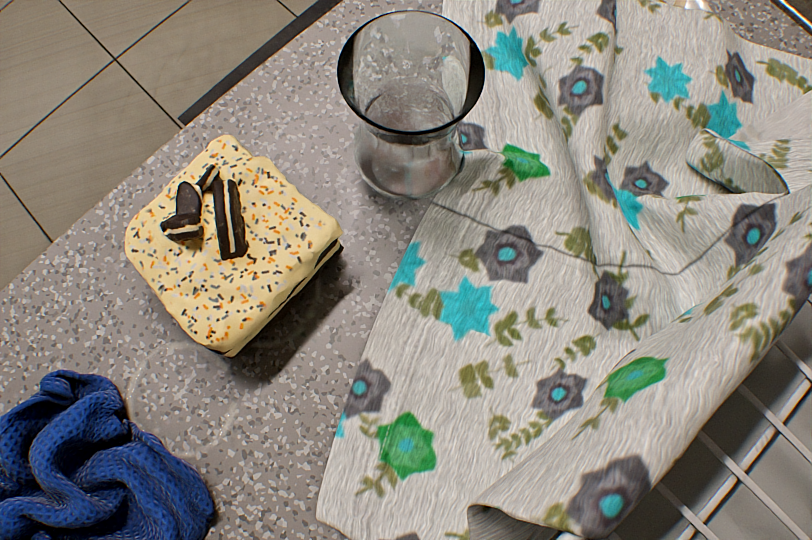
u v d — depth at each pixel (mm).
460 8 393
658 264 336
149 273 307
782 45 392
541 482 230
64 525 288
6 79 1412
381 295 349
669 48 367
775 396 331
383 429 328
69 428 301
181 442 328
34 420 310
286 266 310
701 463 322
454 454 324
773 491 317
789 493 317
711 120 362
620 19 371
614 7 352
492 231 356
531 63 367
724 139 342
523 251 353
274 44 1423
